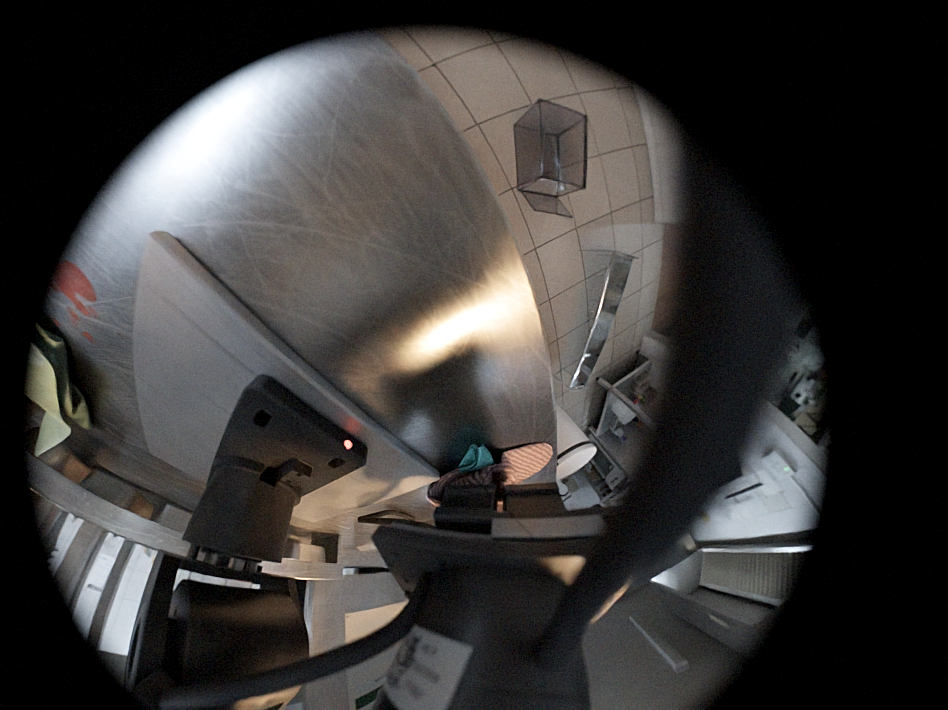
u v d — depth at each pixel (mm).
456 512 66
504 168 328
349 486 138
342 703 151
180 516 114
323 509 173
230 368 53
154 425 56
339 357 72
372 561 526
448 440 127
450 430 119
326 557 298
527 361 87
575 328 915
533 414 120
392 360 78
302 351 66
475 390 97
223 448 72
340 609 331
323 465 95
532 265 647
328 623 284
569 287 721
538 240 554
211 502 58
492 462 142
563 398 1405
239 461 77
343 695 168
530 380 97
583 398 1447
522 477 192
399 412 101
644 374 1036
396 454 113
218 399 60
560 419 875
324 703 133
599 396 1464
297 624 52
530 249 589
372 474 127
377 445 104
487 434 129
